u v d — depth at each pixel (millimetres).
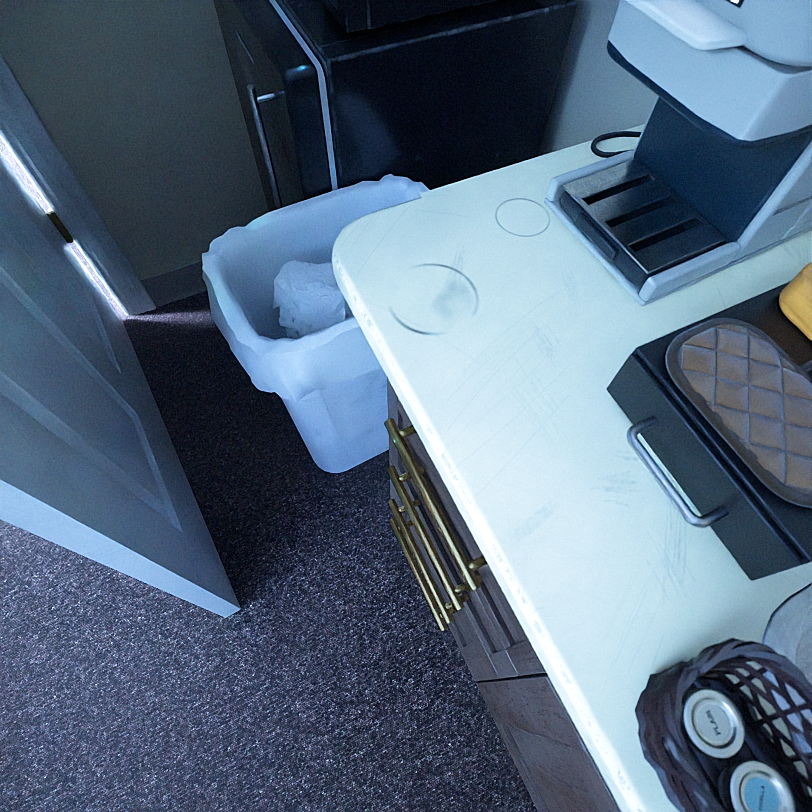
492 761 993
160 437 1176
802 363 394
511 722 782
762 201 455
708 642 362
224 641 1087
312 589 1140
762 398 365
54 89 990
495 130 928
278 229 850
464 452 429
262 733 1010
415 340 482
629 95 860
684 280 492
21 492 457
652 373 394
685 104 374
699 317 500
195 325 1479
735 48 331
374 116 803
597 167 547
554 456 428
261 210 1415
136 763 983
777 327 410
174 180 1240
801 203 476
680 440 386
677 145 507
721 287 519
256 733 1009
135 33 975
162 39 1002
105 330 1166
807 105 345
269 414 1345
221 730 1011
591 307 504
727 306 507
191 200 1301
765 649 297
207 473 1266
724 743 307
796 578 384
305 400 884
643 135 537
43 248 979
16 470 465
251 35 778
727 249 492
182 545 897
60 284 971
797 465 341
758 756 324
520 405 451
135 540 679
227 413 1345
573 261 533
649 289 477
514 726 772
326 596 1133
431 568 986
